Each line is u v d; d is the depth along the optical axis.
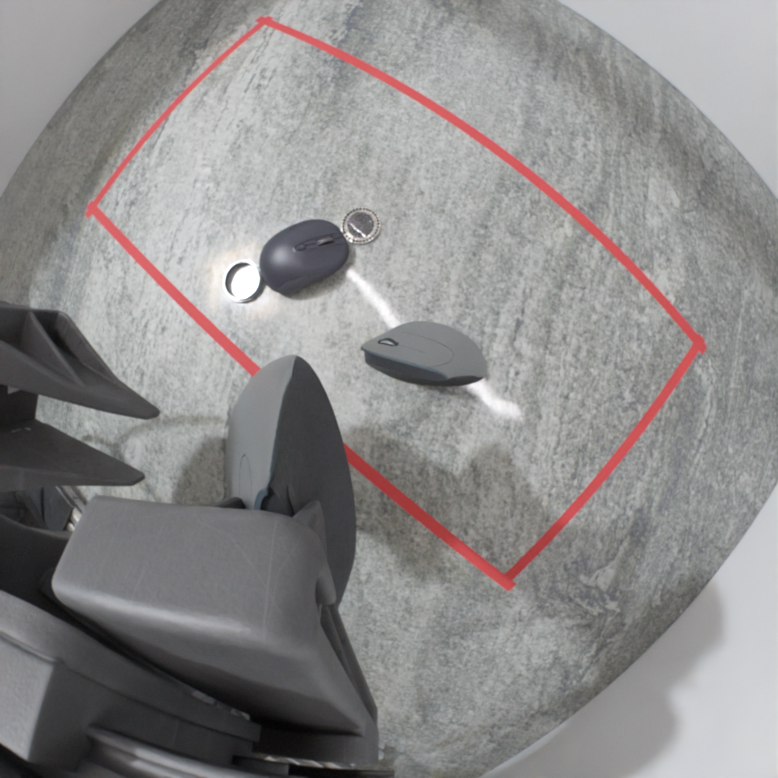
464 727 0.410
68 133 0.394
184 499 0.409
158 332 0.400
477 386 0.387
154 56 0.382
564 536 0.390
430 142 0.375
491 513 0.393
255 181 0.386
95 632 0.056
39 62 0.297
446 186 0.378
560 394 0.383
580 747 0.344
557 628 0.396
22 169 0.401
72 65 0.352
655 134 0.359
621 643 0.394
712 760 0.192
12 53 0.245
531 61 0.362
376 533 0.400
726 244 0.362
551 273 0.377
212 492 0.406
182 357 0.400
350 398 0.393
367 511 0.399
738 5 0.173
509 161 0.372
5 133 0.335
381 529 0.399
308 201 0.385
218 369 0.399
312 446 0.154
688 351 0.373
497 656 0.402
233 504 0.128
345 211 0.384
